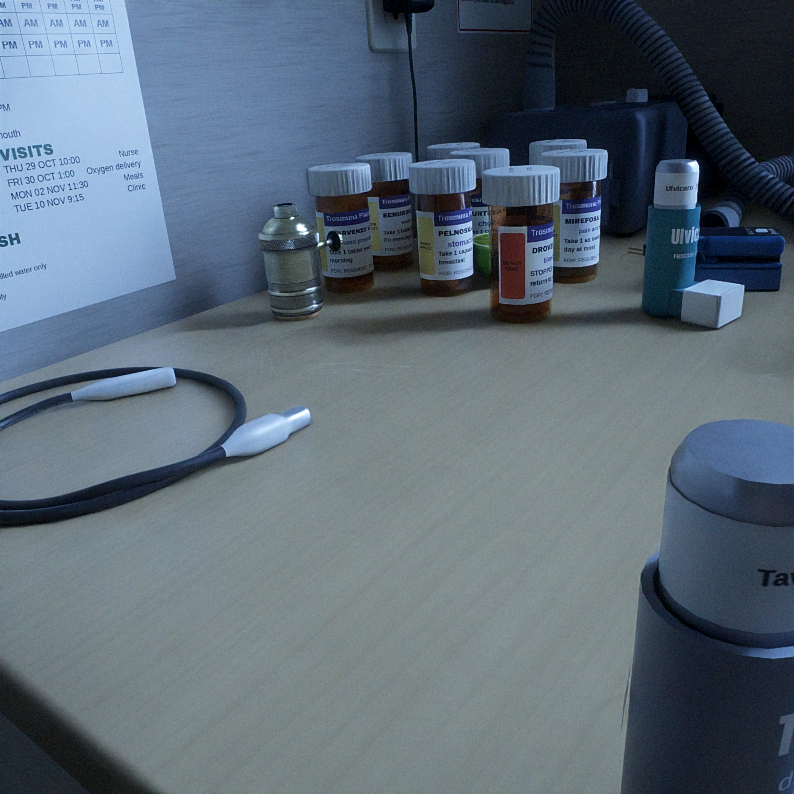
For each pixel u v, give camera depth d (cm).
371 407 33.1
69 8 42.9
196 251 53.8
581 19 89.0
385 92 67.5
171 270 52.3
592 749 15.6
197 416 33.5
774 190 56.8
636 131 57.5
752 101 81.2
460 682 17.6
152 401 35.6
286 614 20.4
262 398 35.0
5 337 43.7
